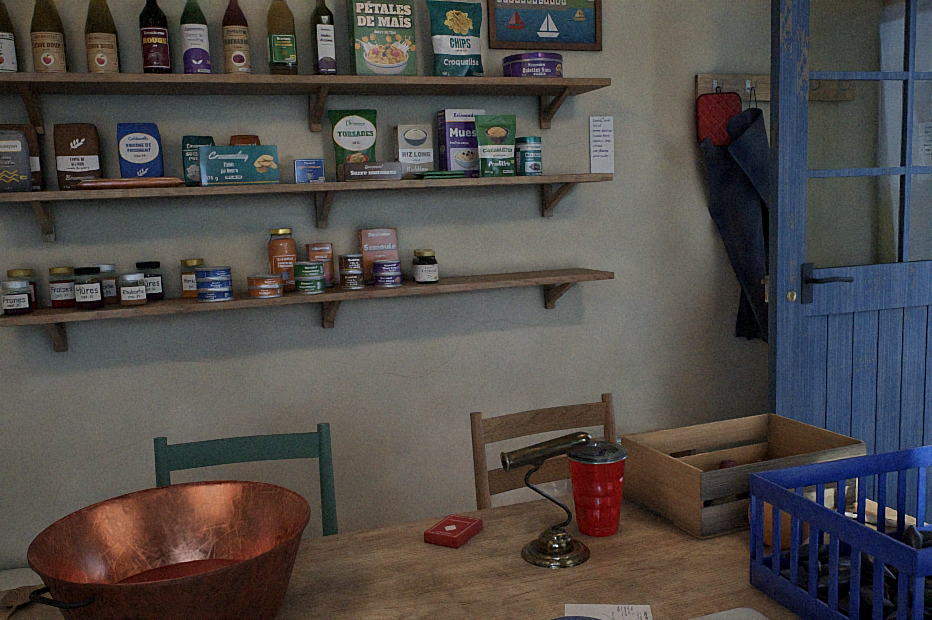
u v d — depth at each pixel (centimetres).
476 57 258.7
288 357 258.5
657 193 295.1
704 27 293.6
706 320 308.2
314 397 262.7
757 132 293.5
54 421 238.4
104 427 243.0
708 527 140.1
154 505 134.7
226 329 251.3
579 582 126.9
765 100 303.4
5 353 232.2
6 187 210.3
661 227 297.2
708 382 311.7
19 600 127.8
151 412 246.9
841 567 116.8
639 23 285.1
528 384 287.0
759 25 301.0
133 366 243.7
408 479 276.4
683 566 130.8
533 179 252.6
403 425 273.6
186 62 231.2
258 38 244.7
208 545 135.6
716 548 136.9
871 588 110.5
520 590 125.1
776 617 114.0
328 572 134.0
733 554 134.4
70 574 120.6
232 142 237.8
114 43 223.5
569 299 288.4
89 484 243.5
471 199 272.3
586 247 288.3
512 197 277.0
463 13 256.8
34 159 220.6
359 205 260.3
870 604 106.6
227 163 229.2
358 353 265.7
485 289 277.6
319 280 238.1
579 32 277.4
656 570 129.8
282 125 249.8
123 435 245.0
